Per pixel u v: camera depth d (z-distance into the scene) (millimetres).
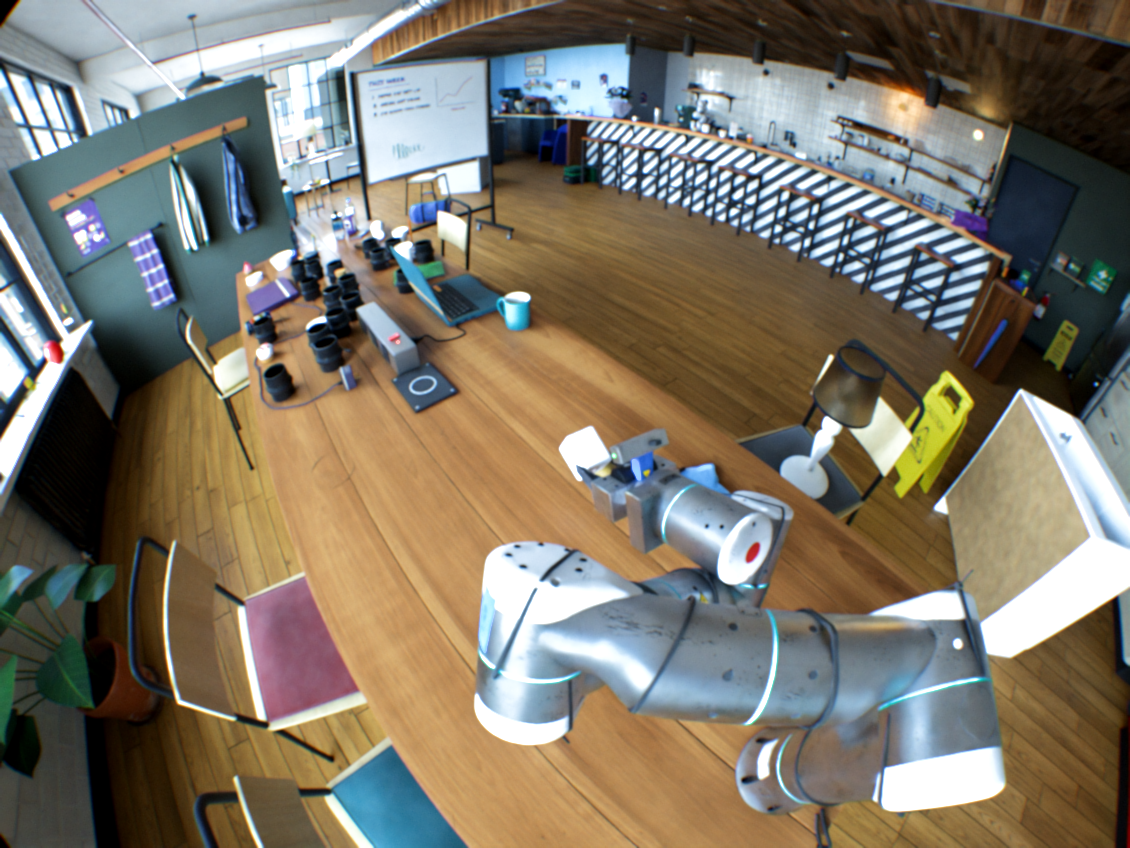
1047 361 3201
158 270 2004
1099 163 1774
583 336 2685
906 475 1755
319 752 897
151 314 2175
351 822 572
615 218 4520
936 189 4096
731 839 413
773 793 411
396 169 2890
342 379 1094
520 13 3302
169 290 2149
